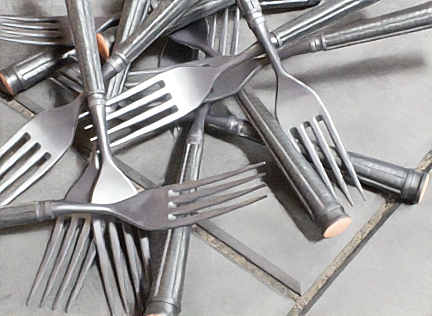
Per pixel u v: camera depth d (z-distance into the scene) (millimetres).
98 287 345
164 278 321
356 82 415
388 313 334
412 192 359
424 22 352
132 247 349
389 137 392
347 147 388
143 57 431
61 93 416
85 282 347
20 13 455
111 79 369
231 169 382
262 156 386
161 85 374
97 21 416
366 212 366
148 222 337
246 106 372
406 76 416
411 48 429
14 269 352
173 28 401
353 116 401
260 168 382
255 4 359
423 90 410
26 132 371
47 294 341
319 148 369
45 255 352
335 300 338
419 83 413
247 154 387
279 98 368
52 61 411
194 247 356
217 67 371
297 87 367
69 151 393
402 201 369
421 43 431
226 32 415
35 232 364
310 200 346
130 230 352
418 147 387
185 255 331
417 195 358
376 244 355
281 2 438
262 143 376
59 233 358
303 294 345
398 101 406
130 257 347
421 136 391
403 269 347
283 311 338
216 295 341
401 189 360
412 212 365
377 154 385
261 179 378
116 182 356
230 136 395
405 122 397
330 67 422
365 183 367
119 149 391
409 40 433
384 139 391
